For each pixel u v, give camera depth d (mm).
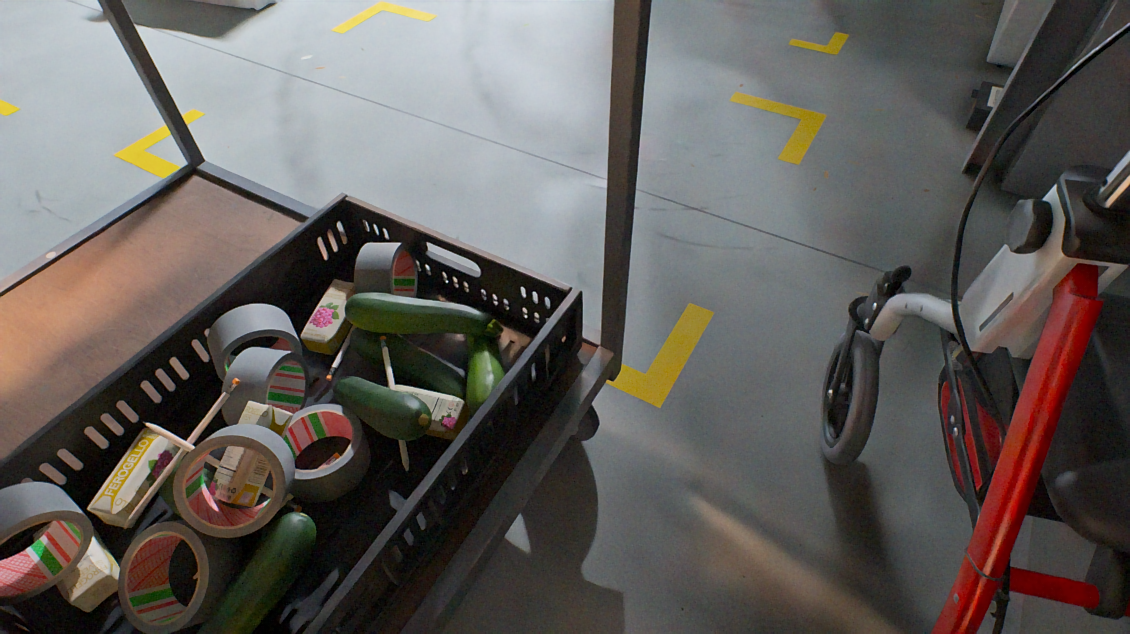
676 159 1498
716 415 1034
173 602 639
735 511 926
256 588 592
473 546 683
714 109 1635
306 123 1649
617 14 526
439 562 681
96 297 959
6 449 789
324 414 742
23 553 634
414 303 800
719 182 1435
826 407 996
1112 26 1113
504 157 1523
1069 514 465
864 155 1486
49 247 1356
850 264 1252
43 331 917
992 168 1440
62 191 1486
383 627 640
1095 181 433
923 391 1052
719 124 1589
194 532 604
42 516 583
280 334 784
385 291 828
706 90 1698
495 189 1443
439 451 769
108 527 718
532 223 1361
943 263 1246
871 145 1512
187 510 605
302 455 771
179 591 657
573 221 1362
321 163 1529
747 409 1039
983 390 540
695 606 841
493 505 713
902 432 1003
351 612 584
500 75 1783
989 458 603
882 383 1065
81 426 694
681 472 969
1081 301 422
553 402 811
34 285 980
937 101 1629
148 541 614
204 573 592
